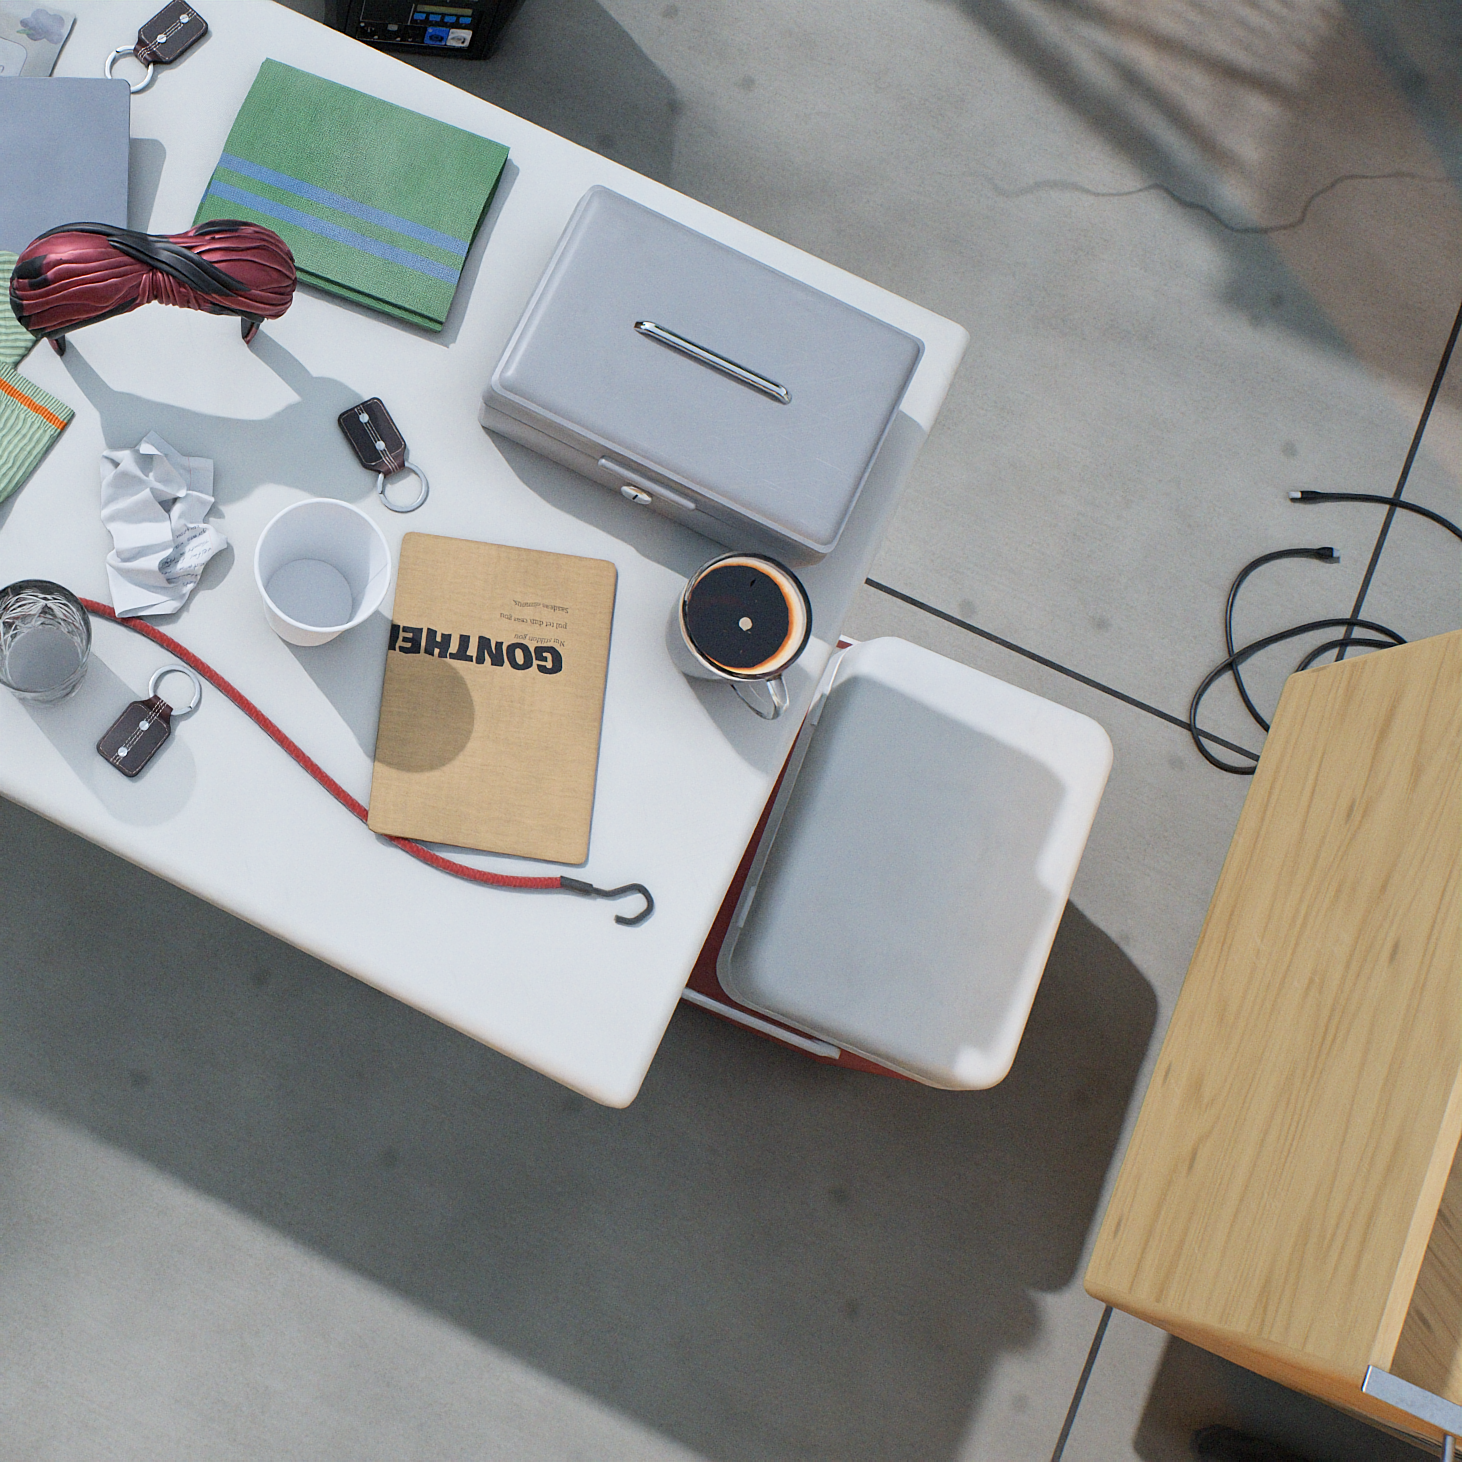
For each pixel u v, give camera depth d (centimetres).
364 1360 175.8
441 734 112.3
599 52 202.8
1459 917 124.0
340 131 118.8
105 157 116.9
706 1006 160.0
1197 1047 147.5
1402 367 197.0
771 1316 177.1
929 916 151.0
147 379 117.0
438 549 114.7
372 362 117.4
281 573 113.9
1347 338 197.5
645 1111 180.7
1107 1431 175.5
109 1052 181.1
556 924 110.7
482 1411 175.1
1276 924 144.3
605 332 109.3
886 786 153.1
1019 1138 180.7
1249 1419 175.9
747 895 156.2
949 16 204.3
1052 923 151.1
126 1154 179.2
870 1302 177.5
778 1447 174.8
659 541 115.4
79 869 184.5
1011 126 201.8
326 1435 174.4
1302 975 138.2
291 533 108.3
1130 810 187.2
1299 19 204.8
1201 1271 134.4
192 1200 178.4
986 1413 175.7
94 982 182.4
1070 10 204.6
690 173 200.2
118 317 117.8
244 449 116.2
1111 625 191.0
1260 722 188.7
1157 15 204.7
